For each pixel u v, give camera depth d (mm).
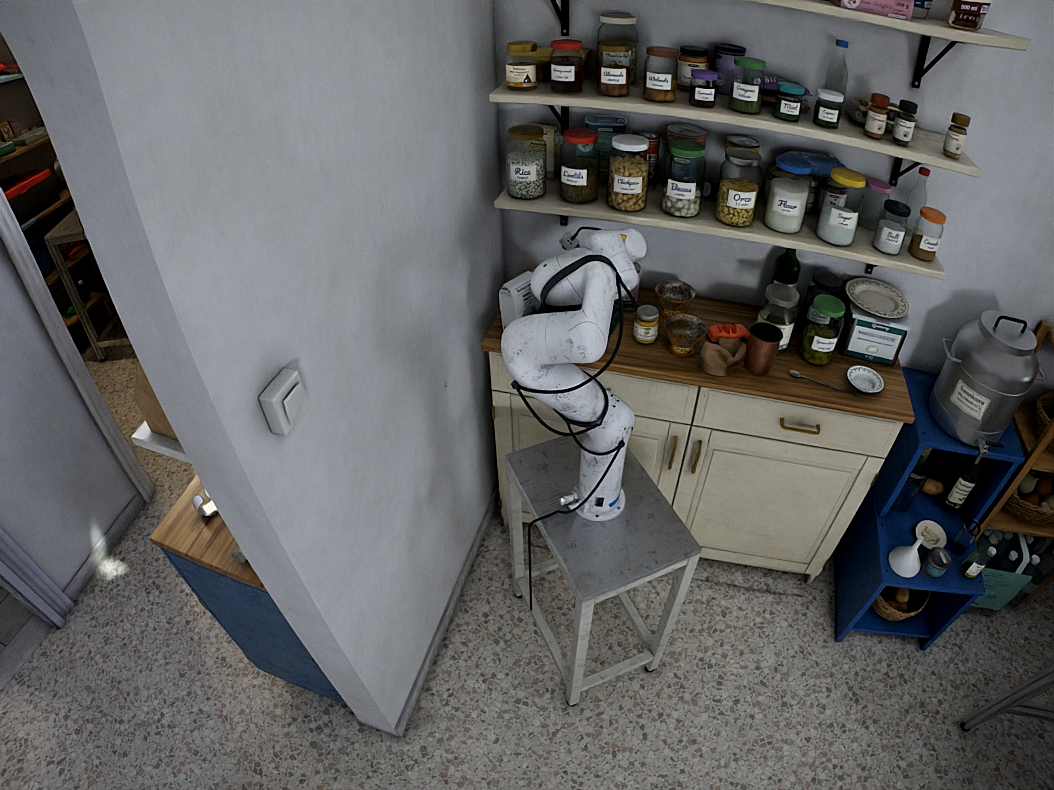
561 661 1665
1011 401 1289
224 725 1593
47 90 477
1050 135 1130
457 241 1466
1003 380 1261
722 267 1680
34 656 1693
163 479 2369
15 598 1864
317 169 856
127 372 2935
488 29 1378
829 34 1185
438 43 1141
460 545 1929
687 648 1808
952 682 1584
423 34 1070
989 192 1270
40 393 1696
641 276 1777
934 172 1299
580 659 1443
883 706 1567
